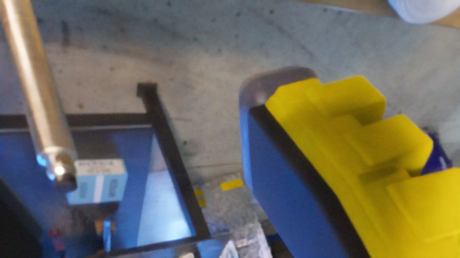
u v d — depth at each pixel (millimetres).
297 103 55
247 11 1628
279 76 57
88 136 1650
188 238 1520
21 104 1616
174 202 2866
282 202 58
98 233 2269
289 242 63
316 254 53
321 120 53
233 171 2787
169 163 1662
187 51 1694
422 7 591
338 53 2080
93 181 1799
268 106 56
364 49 2132
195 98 1974
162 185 2594
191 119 2107
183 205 1629
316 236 51
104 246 2453
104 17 1419
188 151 2361
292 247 63
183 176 1660
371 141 51
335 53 2071
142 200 2285
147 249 1433
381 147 50
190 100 1973
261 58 1899
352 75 2302
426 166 3353
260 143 57
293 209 55
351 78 58
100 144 1722
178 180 1642
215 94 2003
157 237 3303
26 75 261
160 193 2676
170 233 3330
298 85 57
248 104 57
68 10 1348
